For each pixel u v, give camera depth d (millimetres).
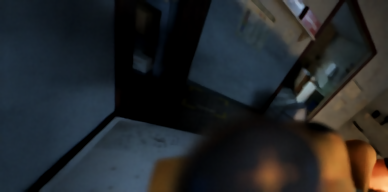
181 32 1142
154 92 1274
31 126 226
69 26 223
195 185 52
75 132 318
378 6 1656
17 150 220
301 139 75
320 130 142
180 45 1201
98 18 265
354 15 1701
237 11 1307
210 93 1800
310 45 1739
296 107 1628
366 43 2044
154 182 137
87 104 321
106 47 310
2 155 204
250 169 59
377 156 2463
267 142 65
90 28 258
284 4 1258
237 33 1430
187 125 1288
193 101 1523
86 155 322
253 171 59
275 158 65
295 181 66
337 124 3332
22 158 232
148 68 1216
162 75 1463
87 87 302
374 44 2022
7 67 174
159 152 425
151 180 138
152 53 1240
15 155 220
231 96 1935
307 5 1437
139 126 433
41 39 196
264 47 1605
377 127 2783
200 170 53
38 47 196
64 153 311
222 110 1752
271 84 1988
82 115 319
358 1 1553
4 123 192
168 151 443
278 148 66
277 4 1358
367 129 2928
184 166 57
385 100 2826
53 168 299
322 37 4877
